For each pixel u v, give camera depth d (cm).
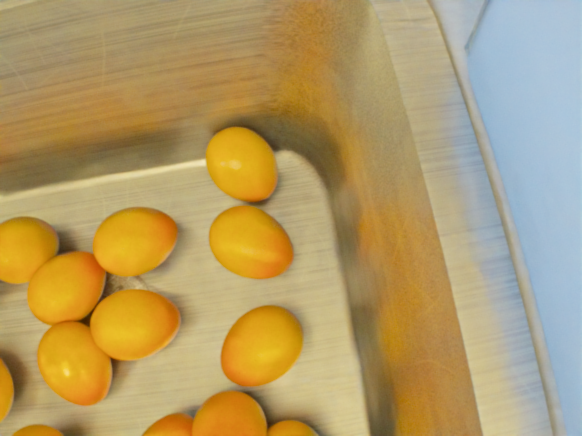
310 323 31.5
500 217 16.0
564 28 10.7
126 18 21.2
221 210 33.9
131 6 20.6
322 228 33.5
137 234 28.9
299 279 32.4
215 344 31.1
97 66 23.8
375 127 21.1
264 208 34.0
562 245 12.6
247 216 29.4
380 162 21.1
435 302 16.7
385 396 25.5
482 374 14.3
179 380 30.4
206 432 24.8
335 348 31.0
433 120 17.0
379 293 24.2
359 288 28.6
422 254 17.4
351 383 30.3
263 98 29.3
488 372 14.3
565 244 12.4
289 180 34.6
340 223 31.7
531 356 14.4
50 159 31.2
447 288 15.5
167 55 24.1
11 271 28.0
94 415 29.6
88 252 30.9
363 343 29.4
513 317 14.8
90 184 34.5
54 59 22.6
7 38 20.5
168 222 30.8
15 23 19.8
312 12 22.0
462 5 18.7
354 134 24.9
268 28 23.6
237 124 31.6
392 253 21.1
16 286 32.2
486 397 14.1
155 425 26.9
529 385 14.2
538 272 14.2
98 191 34.4
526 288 15.2
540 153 13.0
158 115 29.0
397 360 22.3
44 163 31.5
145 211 30.2
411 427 21.2
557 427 13.8
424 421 19.3
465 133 16.8
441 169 16.4
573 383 12.7
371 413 29.3
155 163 34.4
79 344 27.1
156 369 30.6
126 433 29.3
